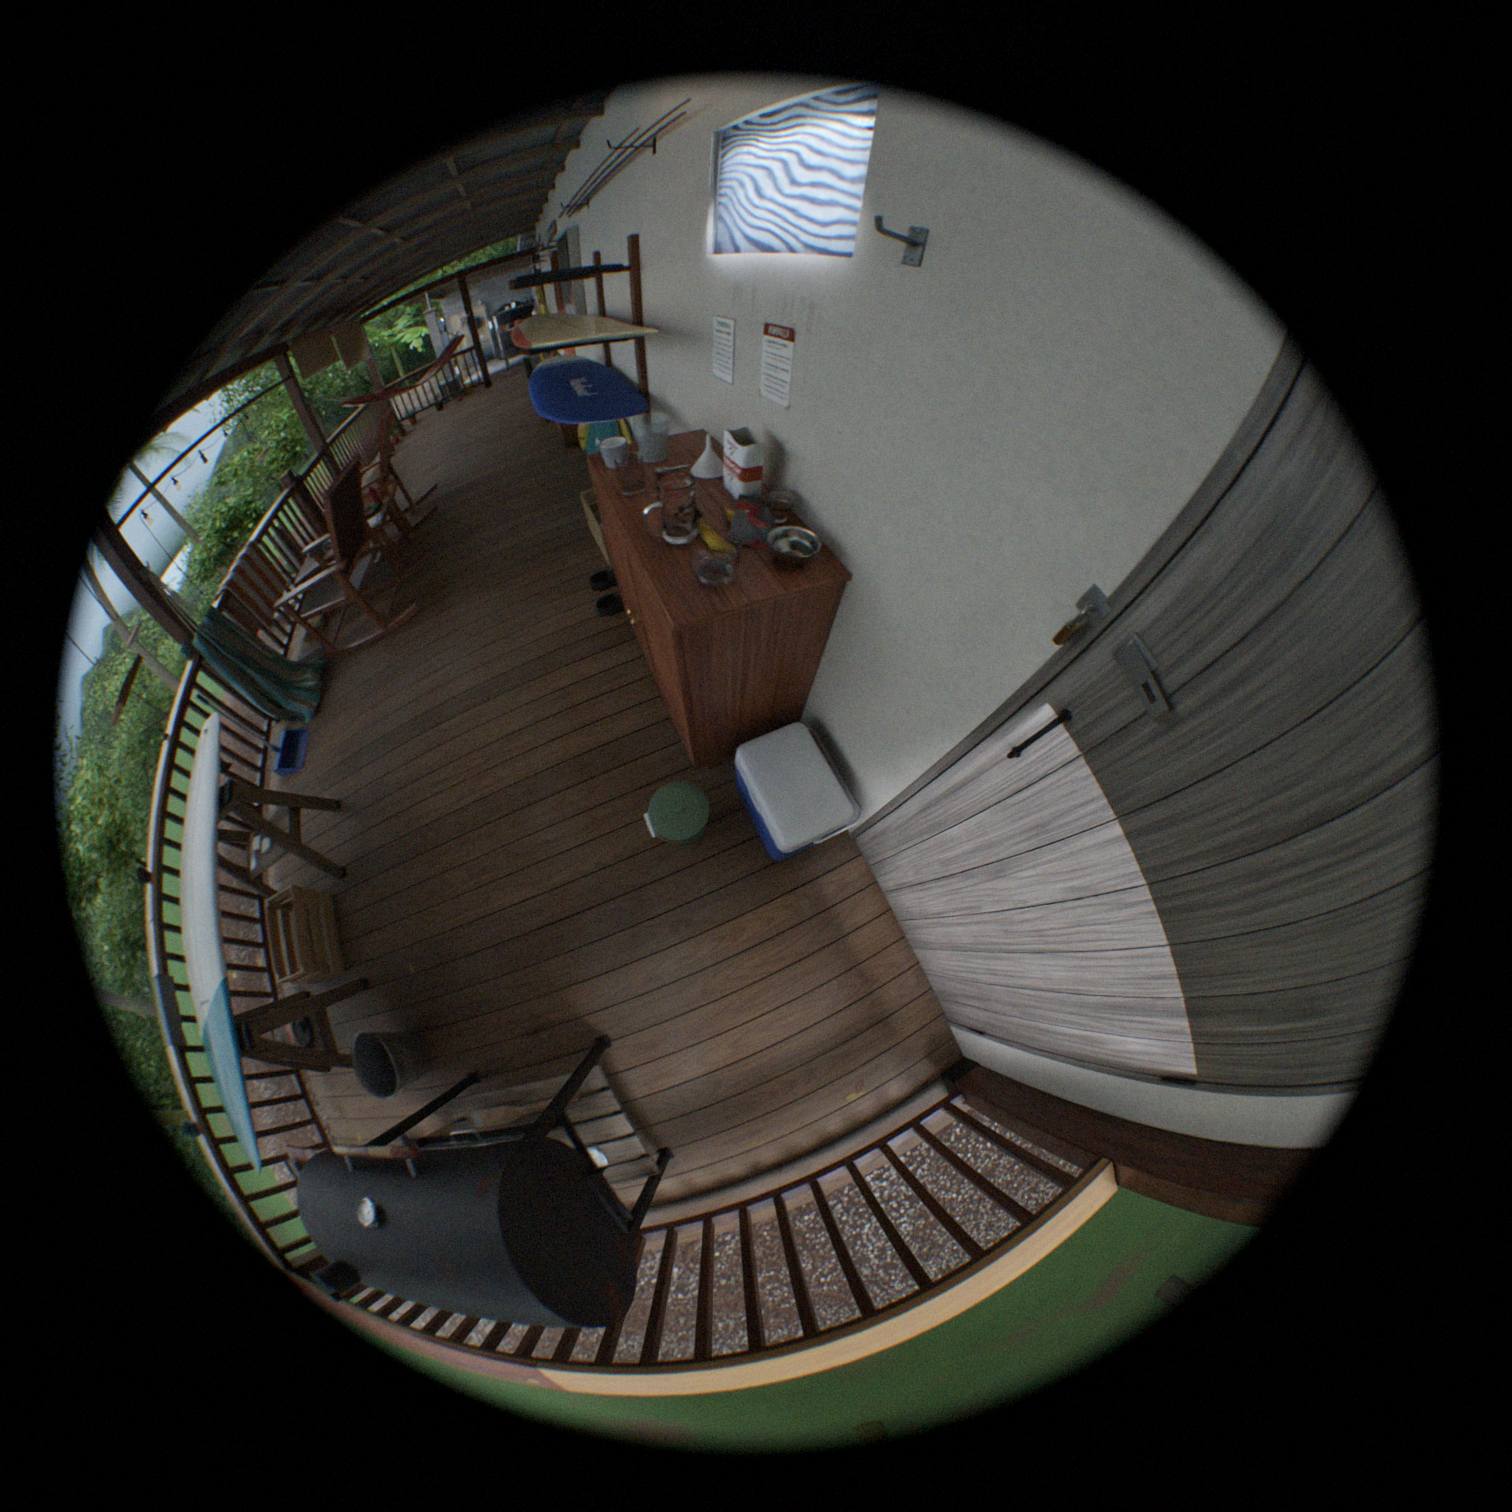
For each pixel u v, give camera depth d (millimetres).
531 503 2323
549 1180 441
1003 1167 954
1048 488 362
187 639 656
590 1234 394
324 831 1355
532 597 1939
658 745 1634
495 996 1202
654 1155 1012
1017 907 744
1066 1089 644
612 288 1133
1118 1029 483
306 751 1506
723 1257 805
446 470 2682
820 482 798
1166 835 371
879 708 1009
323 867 1164
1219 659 242
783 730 1306
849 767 1316
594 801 1528
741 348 733
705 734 1294
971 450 434
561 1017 1202
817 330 510
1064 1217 294
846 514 779
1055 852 602
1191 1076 283
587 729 1646
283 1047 531
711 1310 376
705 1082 1149
